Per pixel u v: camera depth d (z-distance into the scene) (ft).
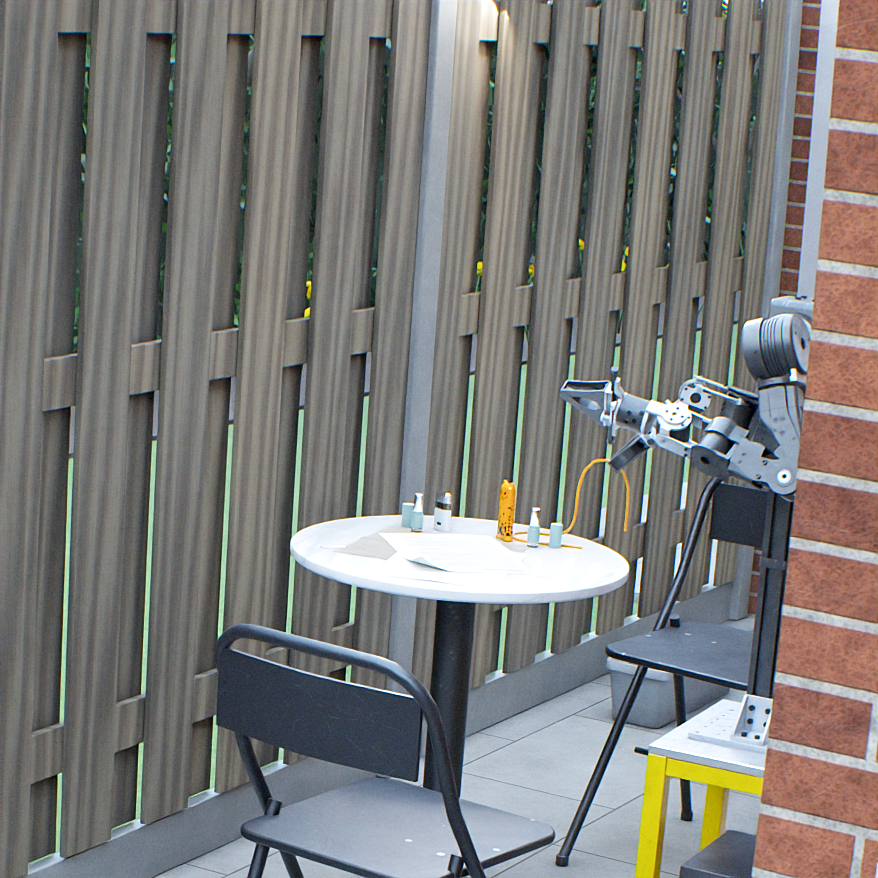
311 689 11.994
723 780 14.137
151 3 14.261
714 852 14.855
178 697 16.062
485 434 18.739
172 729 16.086
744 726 14.494
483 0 17.423
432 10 16.763
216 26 14.754
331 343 16.647
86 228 14.204
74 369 14.476
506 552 14.934
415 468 17.854
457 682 15.089
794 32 21.973
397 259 17.116
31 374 14.069
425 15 16.711
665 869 17.009
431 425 18.021
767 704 14.393
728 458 13.378
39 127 13.610
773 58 21.819
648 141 20.014
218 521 16.201
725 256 21.795
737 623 23.612
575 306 19.653
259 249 15.686
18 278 13.773
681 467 22.218
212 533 16.174
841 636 7.386
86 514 14.805
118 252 14.478
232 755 16.758
